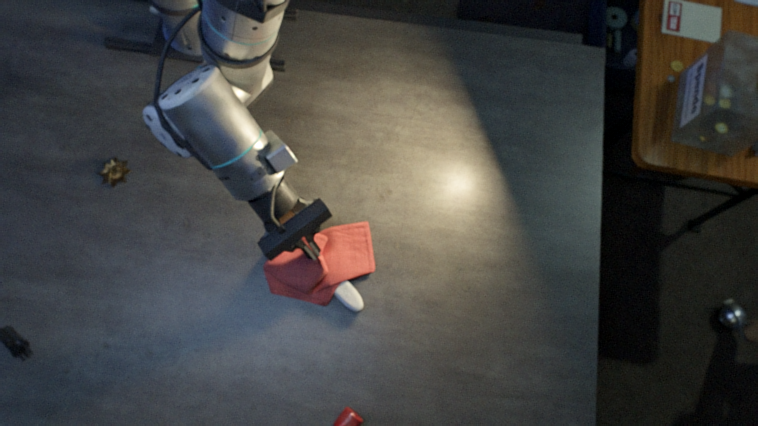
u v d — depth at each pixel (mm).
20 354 929
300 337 937
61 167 1035
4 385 915
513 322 943
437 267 973
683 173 979
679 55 1036
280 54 1108
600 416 1556
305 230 786
